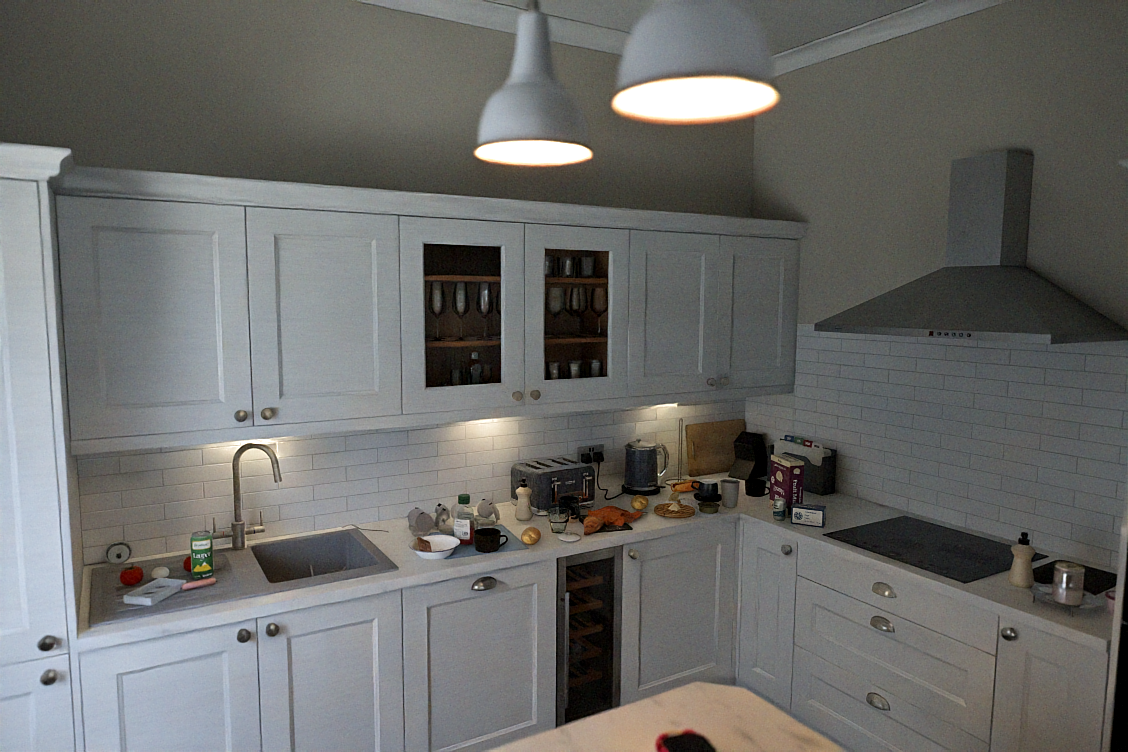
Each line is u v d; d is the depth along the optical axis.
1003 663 2.332
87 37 2.453
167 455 2.683
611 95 3.492
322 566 2.897
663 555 3.087
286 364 2.545
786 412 3.857
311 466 2.945
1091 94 2.610
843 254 3.520
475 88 3.150
